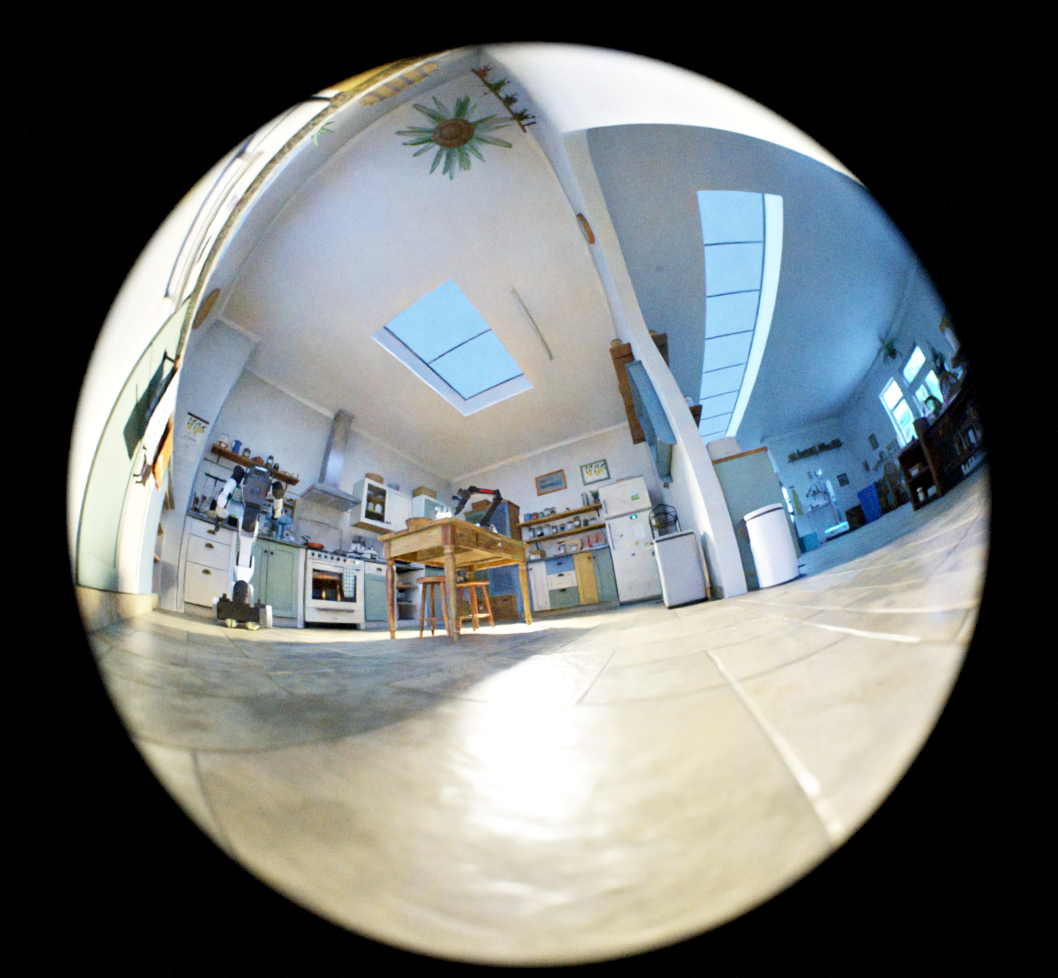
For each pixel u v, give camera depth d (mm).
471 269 2136
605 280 2067
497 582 4674
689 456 1679
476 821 116
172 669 157
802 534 4807
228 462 2032
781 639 359
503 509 5029
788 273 1699
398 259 1846
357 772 159
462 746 252
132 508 267
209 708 138
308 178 627
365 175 899
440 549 2141
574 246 1978
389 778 163
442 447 5094
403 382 3438
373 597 3187
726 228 1649
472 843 90
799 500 4995
